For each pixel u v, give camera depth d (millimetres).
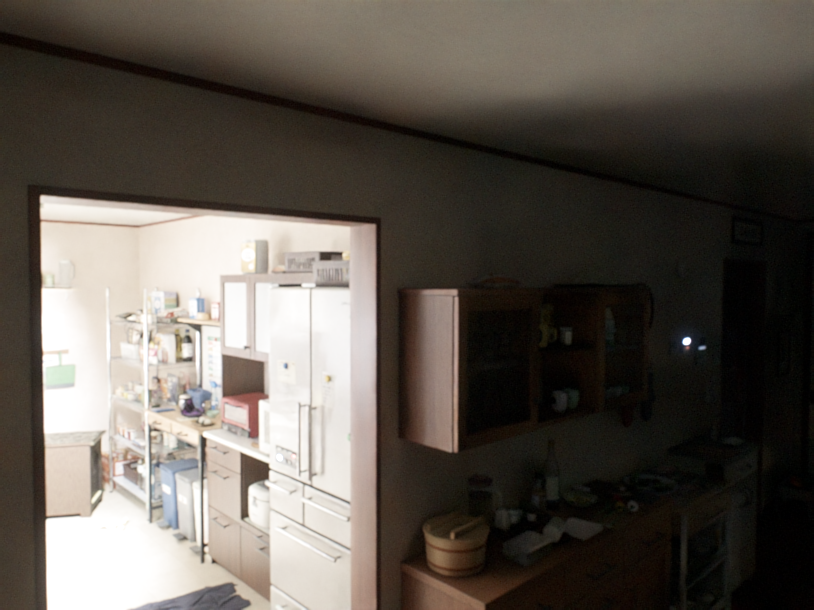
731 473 3488
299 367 2637
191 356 4986
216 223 4767
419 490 2269
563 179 2865
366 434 2138
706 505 3007
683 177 3202
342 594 2447
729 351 6337
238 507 3699
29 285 1396
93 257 5690
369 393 2121
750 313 4921
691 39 1381
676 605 3047
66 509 4782
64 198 1437
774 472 5123
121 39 1386
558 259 2854
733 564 3547
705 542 3353
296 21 1289
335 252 3335
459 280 2390
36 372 1400
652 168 2950
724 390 6029
